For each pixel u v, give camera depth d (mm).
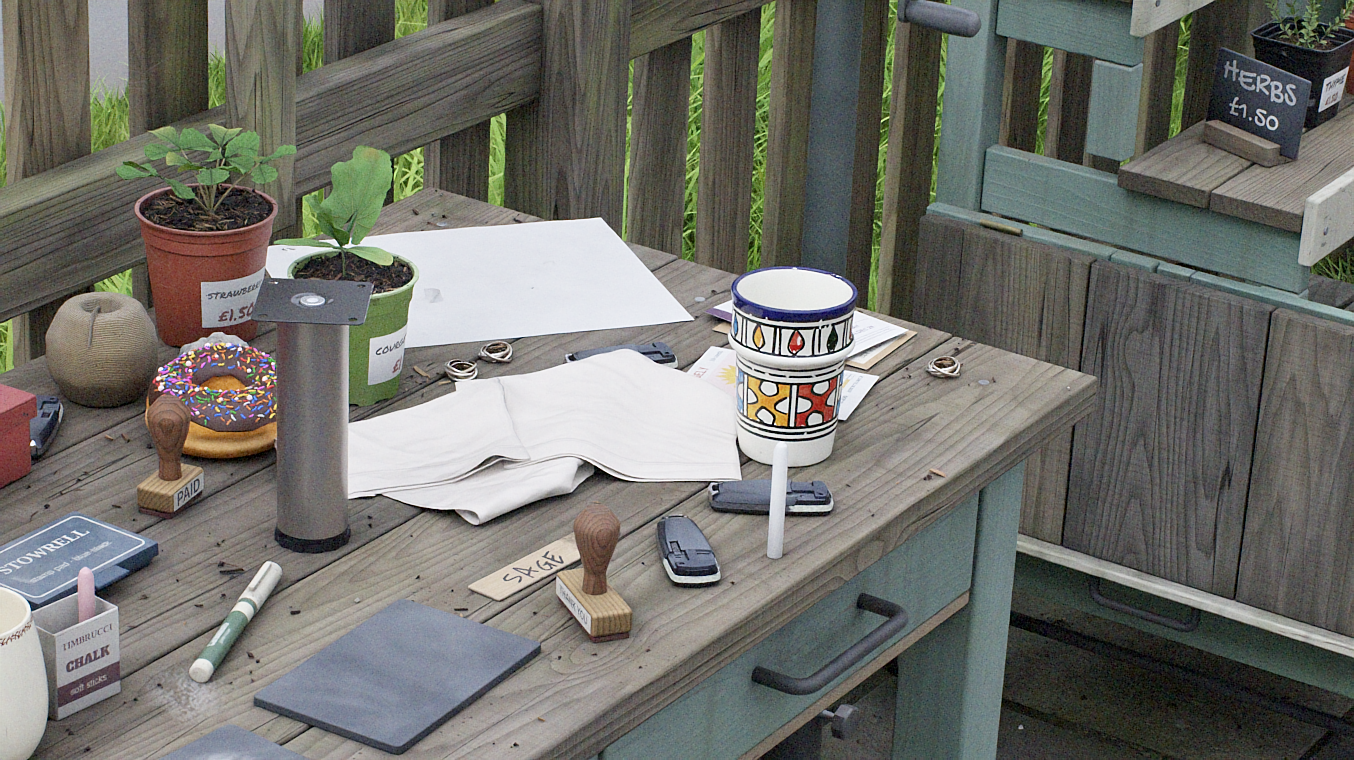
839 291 2202
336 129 2630
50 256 2381
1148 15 3073
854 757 3446
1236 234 3101
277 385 2021
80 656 1843
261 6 2454
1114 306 3131
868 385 2321
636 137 3109
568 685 1912
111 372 2211
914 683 2426
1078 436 3200
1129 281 3113
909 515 2160
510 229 2573
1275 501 3100
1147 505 3181
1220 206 3084
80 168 2413
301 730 1852
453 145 2841
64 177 2394
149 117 2494
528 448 2176
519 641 1946
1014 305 3193
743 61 3215
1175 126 5182
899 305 3636
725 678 2083
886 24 3441
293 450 2025
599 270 2503
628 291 2468
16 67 2362
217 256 2291
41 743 1821
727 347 2380
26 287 2368
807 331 2149
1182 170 3133
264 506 2107
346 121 2638
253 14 2456
